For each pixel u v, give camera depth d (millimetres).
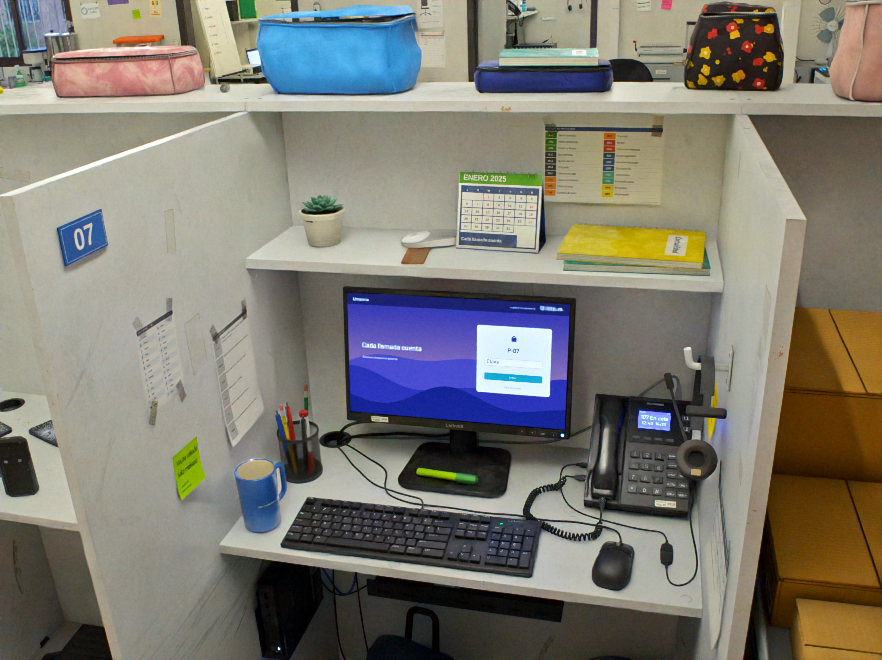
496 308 1536
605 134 1482
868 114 1248
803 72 5795
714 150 1449
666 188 1494
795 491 1091
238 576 1558
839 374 1123
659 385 1643
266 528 1497
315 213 1536
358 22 1569
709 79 1418
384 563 1414
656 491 1492
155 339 1242
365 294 1589
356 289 1591
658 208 1511
